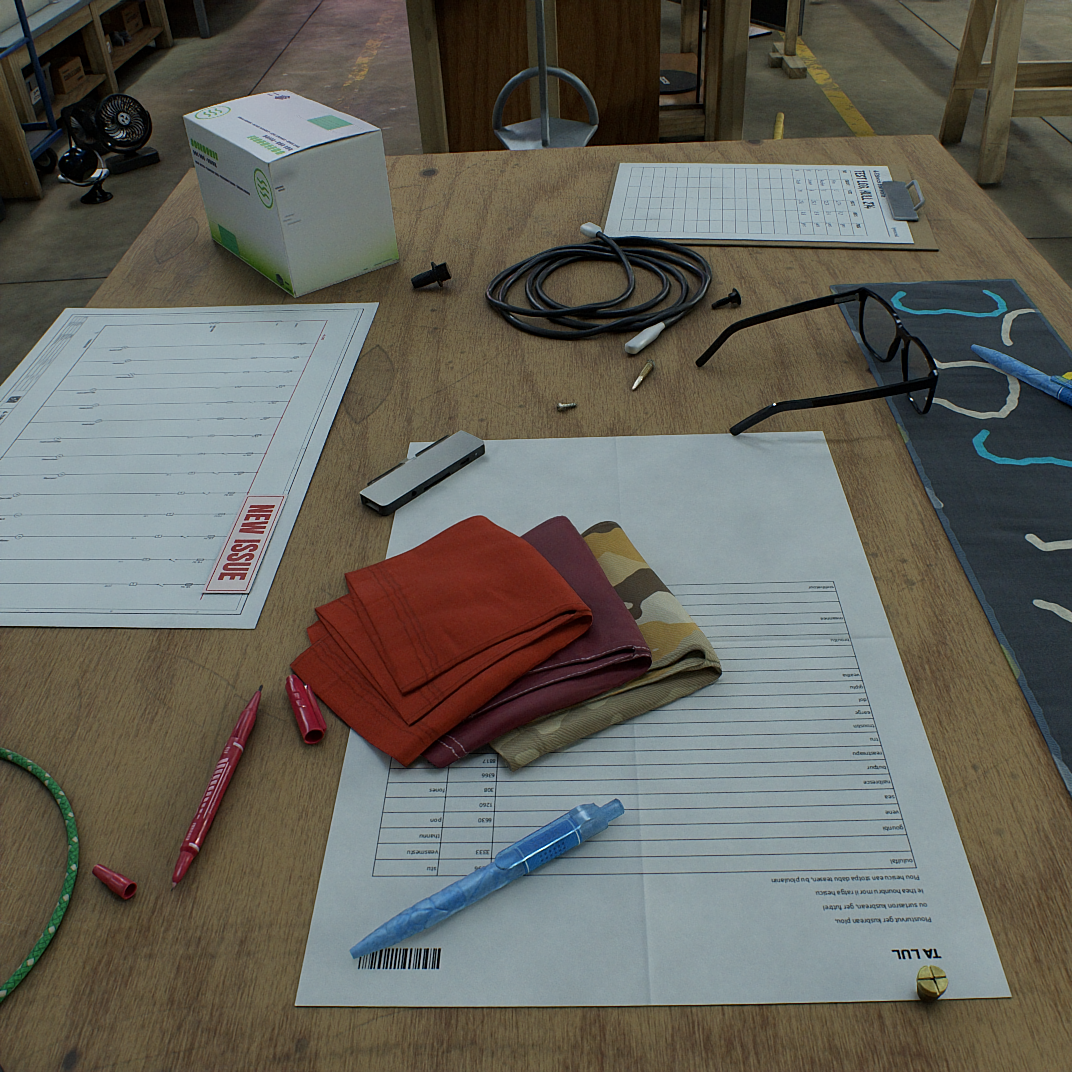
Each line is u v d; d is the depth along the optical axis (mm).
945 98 3894
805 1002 421
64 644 608
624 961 439
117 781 527
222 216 1022
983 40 3209
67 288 2906
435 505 697
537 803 505
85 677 586
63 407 819
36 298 2866
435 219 1085
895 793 500
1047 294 897
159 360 872
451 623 576
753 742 528
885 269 947
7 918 467
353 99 4199
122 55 4609
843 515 668
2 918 467
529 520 679
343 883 475
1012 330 847
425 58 2790
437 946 449
